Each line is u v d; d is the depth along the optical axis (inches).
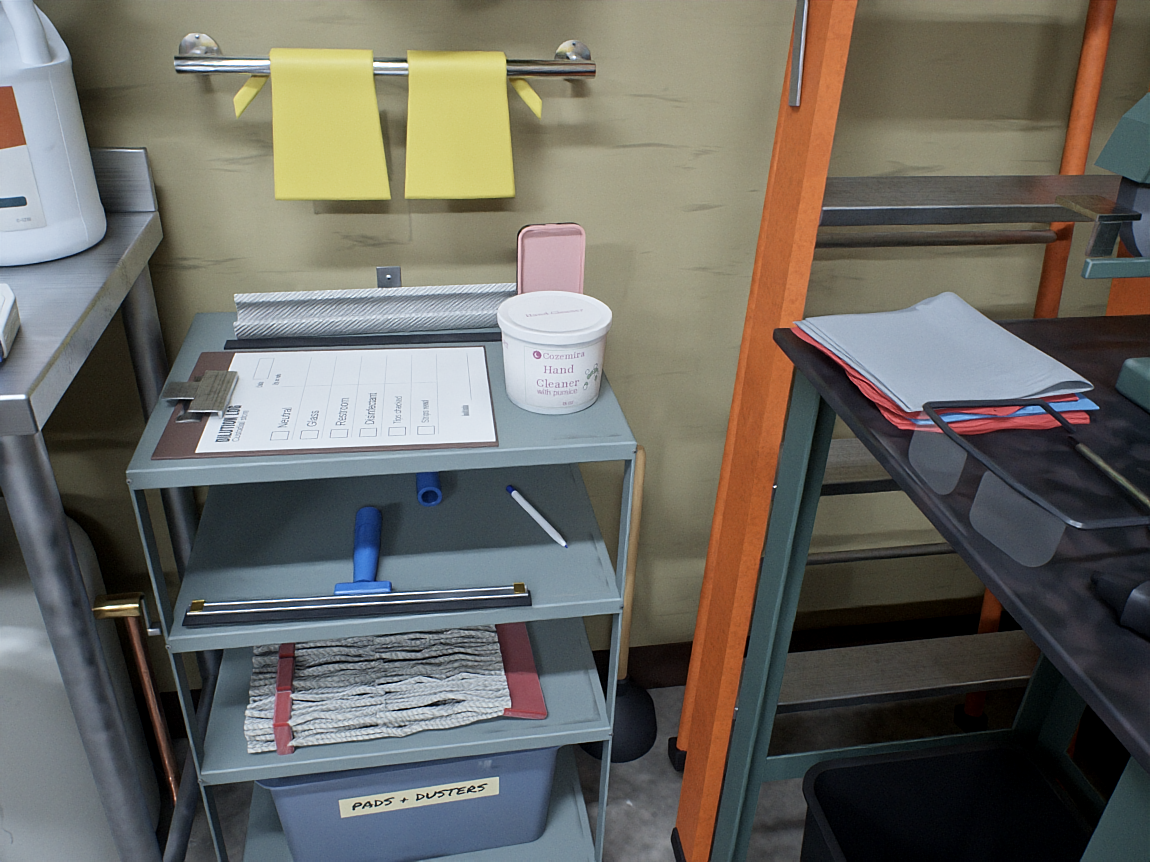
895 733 61.82
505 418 37.39
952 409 26.62
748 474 42.41
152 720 47.69
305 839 46.60
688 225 48.17
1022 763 41.59
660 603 60.87
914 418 26.18
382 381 39.50
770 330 39.97
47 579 30.24
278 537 42.90
